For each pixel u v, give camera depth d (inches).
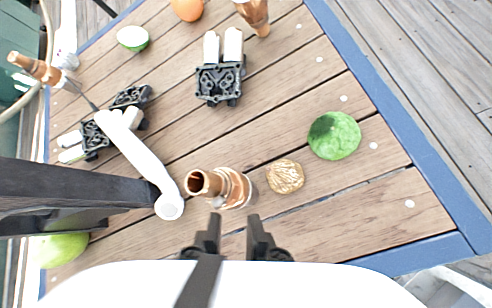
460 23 35.21
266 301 1.97
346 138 9.59
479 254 7.78
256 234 4.33
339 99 11.06
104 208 11.07
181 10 15.48
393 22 39.42
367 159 9.92
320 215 10.13
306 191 10.63
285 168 10.63
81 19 88.91
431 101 34.20
